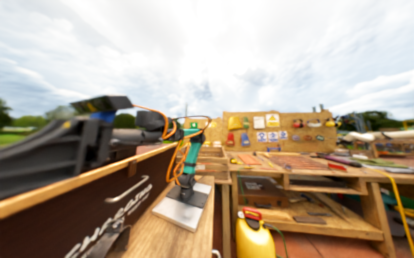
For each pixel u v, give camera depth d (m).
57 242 0.140
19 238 0.113
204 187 0.425
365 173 0.648
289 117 1.302
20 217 0.114
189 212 0.298
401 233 0.664
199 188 0.418
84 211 0.169
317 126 1.249
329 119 1.247
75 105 0.135
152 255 0.205
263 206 0.752
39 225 0.126
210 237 0.239
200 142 0.462
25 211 0.117
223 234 0.519
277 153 1.117
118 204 0.227
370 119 35.453
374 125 33.328
